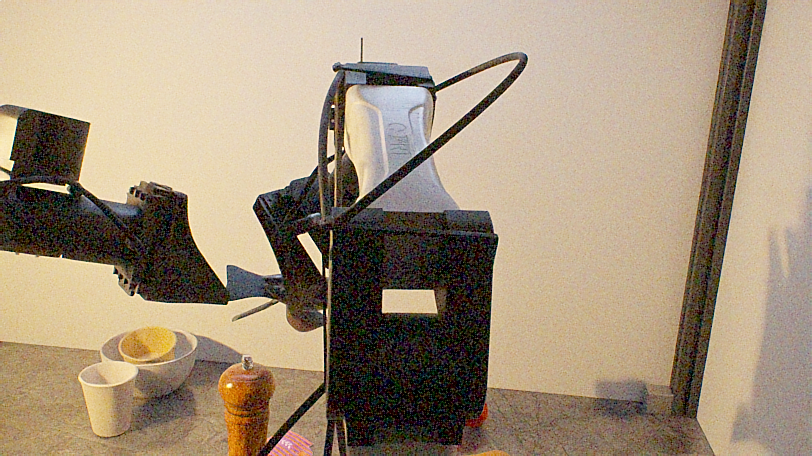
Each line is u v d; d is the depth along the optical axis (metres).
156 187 0.693
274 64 1.228
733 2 1.121
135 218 0.690
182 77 1.249
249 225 1.304
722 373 1.160
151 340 1.313
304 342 1.351
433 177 0.482
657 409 1.276
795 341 0.911
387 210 0.442
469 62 1.196
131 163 1.297
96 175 1.309
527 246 1.265
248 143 1.267
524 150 1.224
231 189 1.291
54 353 1.377
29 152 0.633
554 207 1.243
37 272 1.369
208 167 1.285
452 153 1.237
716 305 1.214
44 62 1.266
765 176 1.048
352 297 0.424
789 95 0.987
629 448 1.172
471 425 1.195
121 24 1.236
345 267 0.421
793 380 0.908
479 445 1.158
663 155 1.204
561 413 1.264
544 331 1.300
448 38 1.190
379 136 0.523
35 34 1.255
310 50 1.217
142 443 1.117
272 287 0.779
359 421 0.437
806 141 0.924
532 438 1.185
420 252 0.459
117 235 0.678
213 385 1.294
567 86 1.191
